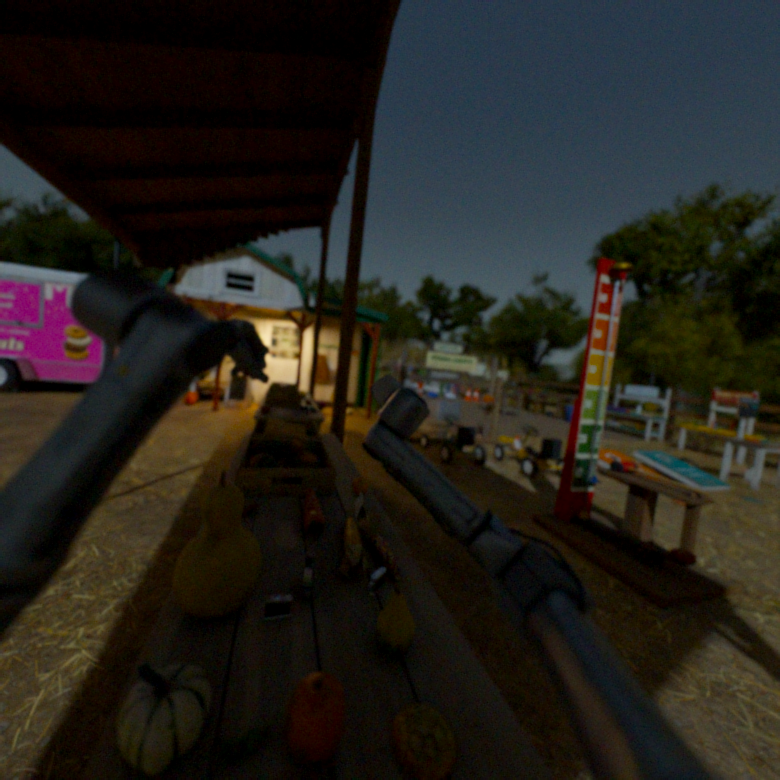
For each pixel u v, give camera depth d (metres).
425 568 1.958
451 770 0.418
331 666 0.542
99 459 0.264
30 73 2.197
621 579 2.033
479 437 6.183
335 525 1.002
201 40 2.134
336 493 1.242
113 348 4.061
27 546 0.238
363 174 2.375
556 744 1.081
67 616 1.370
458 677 0.546
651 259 19.610
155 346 0.284
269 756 0.412
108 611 1.416
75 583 1.554
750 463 4.991
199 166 3.428
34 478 0.249
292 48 2.299
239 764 0.401
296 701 0.415
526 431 4.362
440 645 0.606
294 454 1.452
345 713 0.472
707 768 0.213
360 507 1.060
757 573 2.304
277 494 1.165
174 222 4.461
